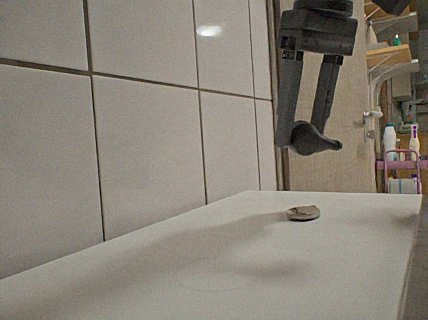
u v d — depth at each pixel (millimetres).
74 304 206
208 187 547
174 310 191
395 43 1681
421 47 4923
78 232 344
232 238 320
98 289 226
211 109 563
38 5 316
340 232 316
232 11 636
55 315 194
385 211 383
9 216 288
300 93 855
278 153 785
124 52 404
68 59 340
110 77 387
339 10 350
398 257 246
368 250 264
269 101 774
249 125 681
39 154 312
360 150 1334
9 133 290
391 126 2137
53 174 323
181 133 492
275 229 340
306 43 357
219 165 578
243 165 653
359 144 1324
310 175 895
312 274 227
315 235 312
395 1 302
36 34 313
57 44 331
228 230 348
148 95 437
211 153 558
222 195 583
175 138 480
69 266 273
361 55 1393
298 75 377
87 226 353
